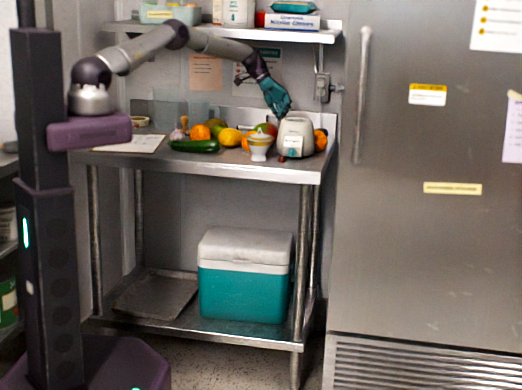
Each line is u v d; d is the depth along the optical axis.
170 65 2.780
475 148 1.911
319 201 2.735
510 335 2.059
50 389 1.998
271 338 2.444
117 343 2.340
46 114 1.785
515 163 1.903
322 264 2.924
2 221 2.256
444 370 2.150
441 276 2.042
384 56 1.879
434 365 2.148
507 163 1.907
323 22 2.616
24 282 1.999
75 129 1.806
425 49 1.855
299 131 2.304
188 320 2.549
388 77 1.895
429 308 2.079
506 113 1.867
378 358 2.176
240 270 2.486
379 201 2.006
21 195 1.888
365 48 1.825
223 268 2.492
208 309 2.558
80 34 2.441
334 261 2.089
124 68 1.935
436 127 1.912
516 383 2.127
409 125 1.924
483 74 1.847
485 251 1.995
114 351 2.289
